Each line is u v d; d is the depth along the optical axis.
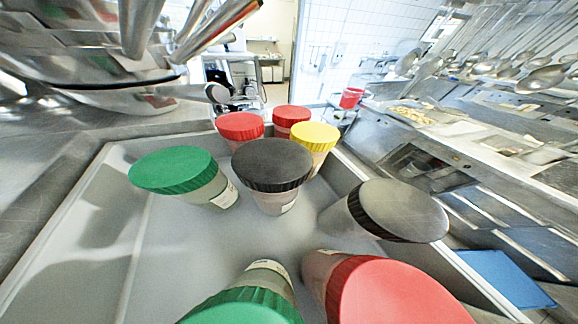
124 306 0.162
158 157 0.140
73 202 0.157
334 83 3.240
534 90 0.776
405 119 1.424
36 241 0.128
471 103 2.226
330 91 3.405
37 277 0.116
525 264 1.043
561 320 1.022
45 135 0.200
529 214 0.942
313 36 2.309
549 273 0.960
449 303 0.073
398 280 0.079
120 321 0.153
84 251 0.149
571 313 0.948
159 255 0.199
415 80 4.004
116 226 0.189
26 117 0.231
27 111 0.232
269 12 3.841
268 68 4.640
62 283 0.127
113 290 0.160
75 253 0.142
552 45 2.666
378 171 2.034
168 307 0.163
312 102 3.531
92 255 0.154
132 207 0.222
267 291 0.068
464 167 1.143
